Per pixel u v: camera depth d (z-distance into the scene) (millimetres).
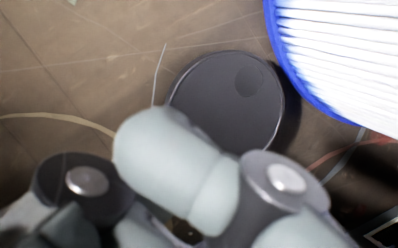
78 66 125
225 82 133
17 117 123
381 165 178
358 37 107
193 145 65
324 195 66
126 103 133
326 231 58
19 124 124
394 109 111
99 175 78
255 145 143
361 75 113
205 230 66
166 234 78
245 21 139
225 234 64
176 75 136
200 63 128
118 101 132
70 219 68
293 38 134
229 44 140
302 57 135
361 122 141
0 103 120
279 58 144
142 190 67
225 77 132
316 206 62
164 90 136
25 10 116
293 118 156
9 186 127
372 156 175
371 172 177
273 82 139
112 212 73
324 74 128
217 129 136
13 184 128
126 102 133
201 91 131
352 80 118
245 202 61
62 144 129
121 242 73
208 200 63
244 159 65
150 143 64
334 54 120
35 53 120
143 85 133
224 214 63
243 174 62
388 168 180
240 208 62
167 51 133
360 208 180
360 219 182
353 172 174
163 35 131
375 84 111
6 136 123
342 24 111
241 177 62
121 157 66
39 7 117
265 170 65
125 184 79
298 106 156
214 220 63
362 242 173
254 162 66
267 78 138
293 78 146
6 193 128
